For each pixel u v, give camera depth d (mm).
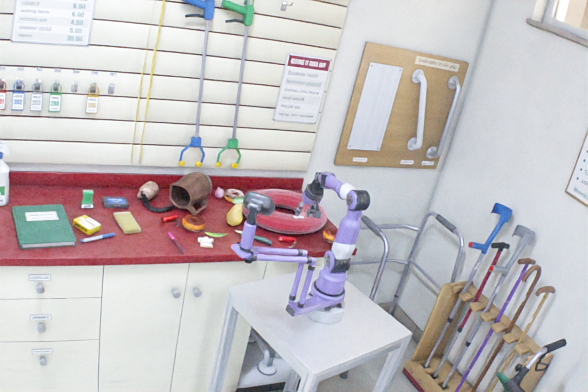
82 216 2048
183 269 2077
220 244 2162
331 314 1886
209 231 2233
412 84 2818
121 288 1997
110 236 2012
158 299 2089
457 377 2952
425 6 2664
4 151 1938
